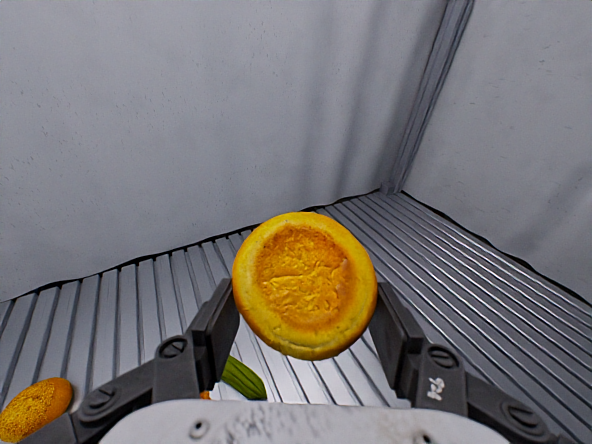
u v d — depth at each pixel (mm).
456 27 576
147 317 459
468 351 435
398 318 96
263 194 649
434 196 794
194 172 520
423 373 75
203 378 89
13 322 440
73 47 337
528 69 524
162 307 477
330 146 667
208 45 406
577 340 461
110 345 416
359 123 676
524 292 546
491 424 68
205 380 91
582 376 410
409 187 868
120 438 52
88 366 391
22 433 305
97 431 67
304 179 695
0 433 303
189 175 518
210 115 469
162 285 518
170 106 428
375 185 879
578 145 481
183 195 536
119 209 494
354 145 717
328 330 101
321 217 129
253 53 450
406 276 568
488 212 663
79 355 401
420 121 712
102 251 518
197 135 479
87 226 474
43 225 434
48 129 371
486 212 666
